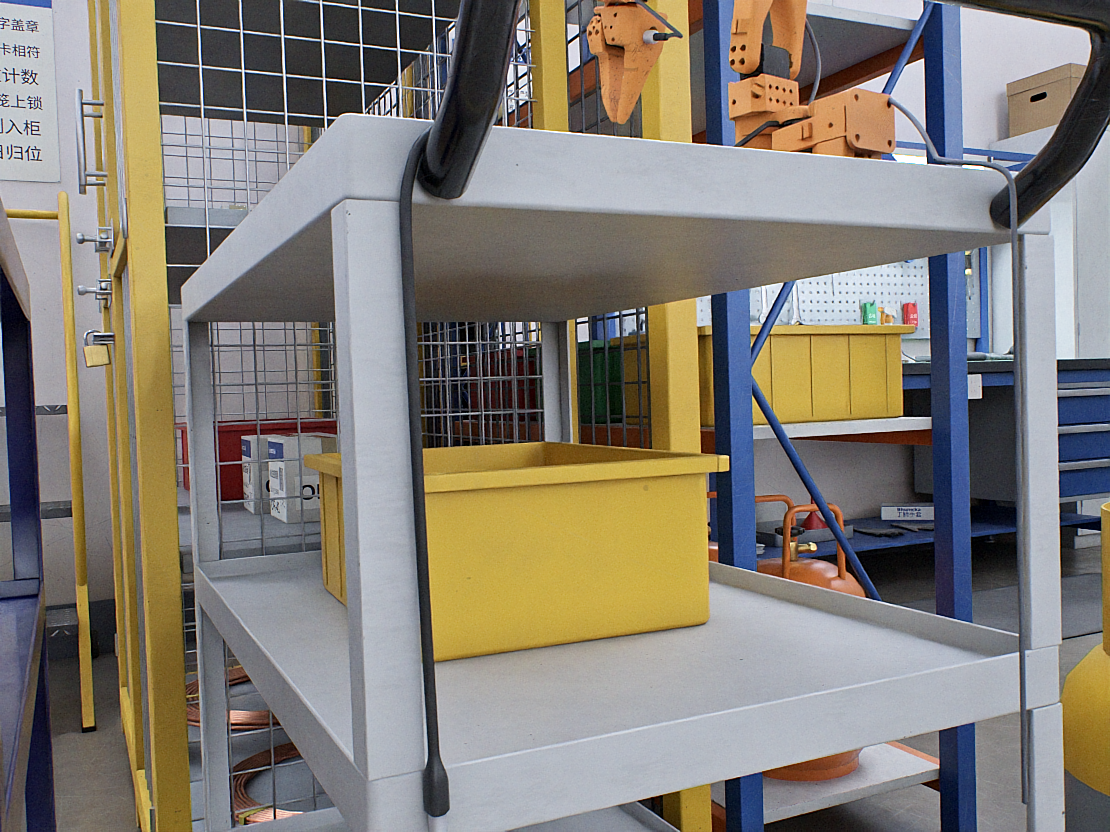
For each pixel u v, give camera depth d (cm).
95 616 306.8
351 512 51.5
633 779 57.4
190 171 317.3
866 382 162.8
